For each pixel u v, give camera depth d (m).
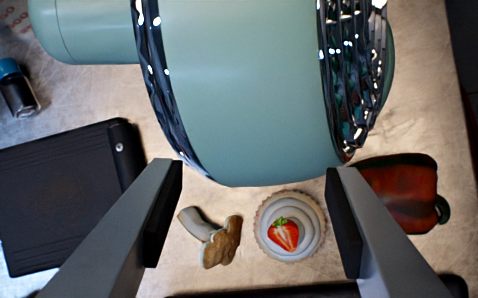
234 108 0.273
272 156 0.297
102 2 0.343
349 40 0.273
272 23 0.252
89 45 0.359
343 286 0.556
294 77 0.263
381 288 0.074
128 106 0.617
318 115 0.278
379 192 0.512
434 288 0.072
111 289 0.069
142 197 0.097
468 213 0.566
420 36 0.574
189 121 0.283
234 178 0.323
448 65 0.570
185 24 0.257
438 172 0.570
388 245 0.083
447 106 0.570
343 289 0.553
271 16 0.251
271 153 0.295
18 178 0.617
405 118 0.575
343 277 0.583
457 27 1.432
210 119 0.280
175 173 0.110
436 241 0.570
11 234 0.618
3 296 0.636
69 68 0.627
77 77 0.625
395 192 0.507
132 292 0.081
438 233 0.570
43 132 0.631
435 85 0.571
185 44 0.261
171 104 0.279
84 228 0.606
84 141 0.606
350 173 0.113
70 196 0.607
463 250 0.567
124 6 0.342
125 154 0.590
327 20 0.262
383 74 0.375
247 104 0.271
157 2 0.259
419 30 0.574
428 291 0.071
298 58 0.259
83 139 0.606
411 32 0.575
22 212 0.616
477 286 0.564
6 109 0.637
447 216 0.555
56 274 0.071
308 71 0.263
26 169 0.616
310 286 0.565
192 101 0.275
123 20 0.345
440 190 0.570
